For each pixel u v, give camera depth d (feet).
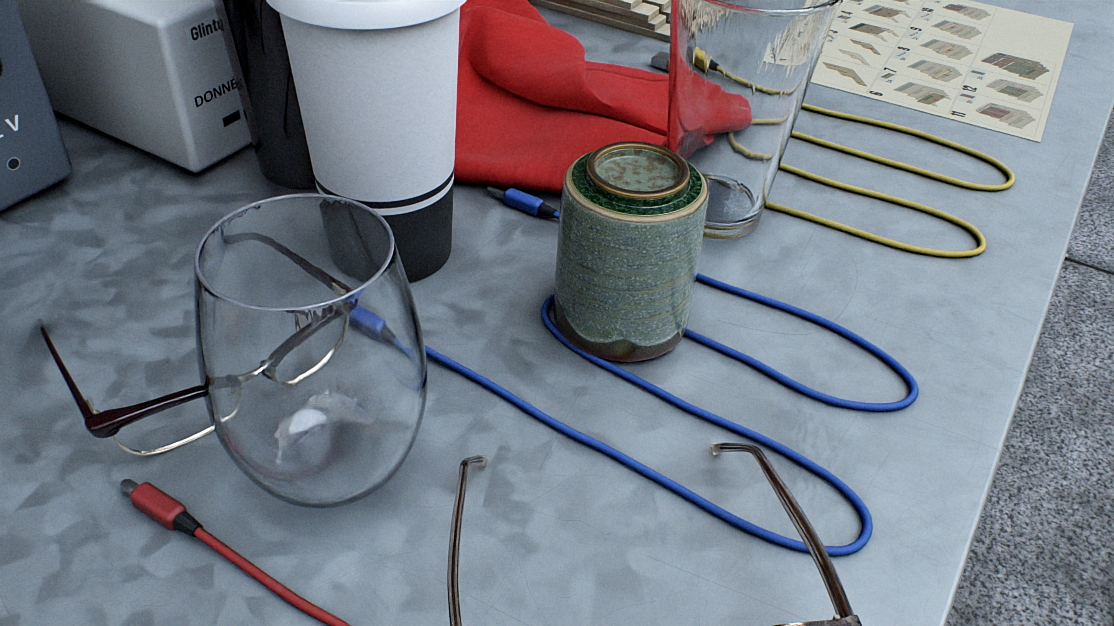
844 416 1.478
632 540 1.281
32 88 1.730
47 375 1.473
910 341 1.624
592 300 1.471
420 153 1.509
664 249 1.395
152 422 1.407
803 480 1.375
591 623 1.181
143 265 1.694
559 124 2.036
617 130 2.016
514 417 1.446
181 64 1.759
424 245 1.644
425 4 1.338
